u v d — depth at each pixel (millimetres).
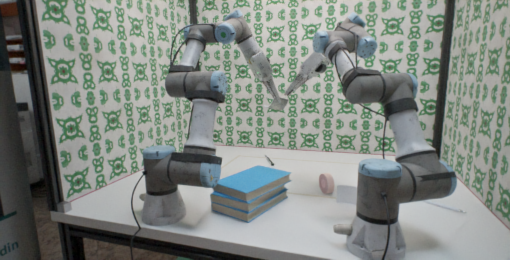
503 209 803
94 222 882
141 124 1326
